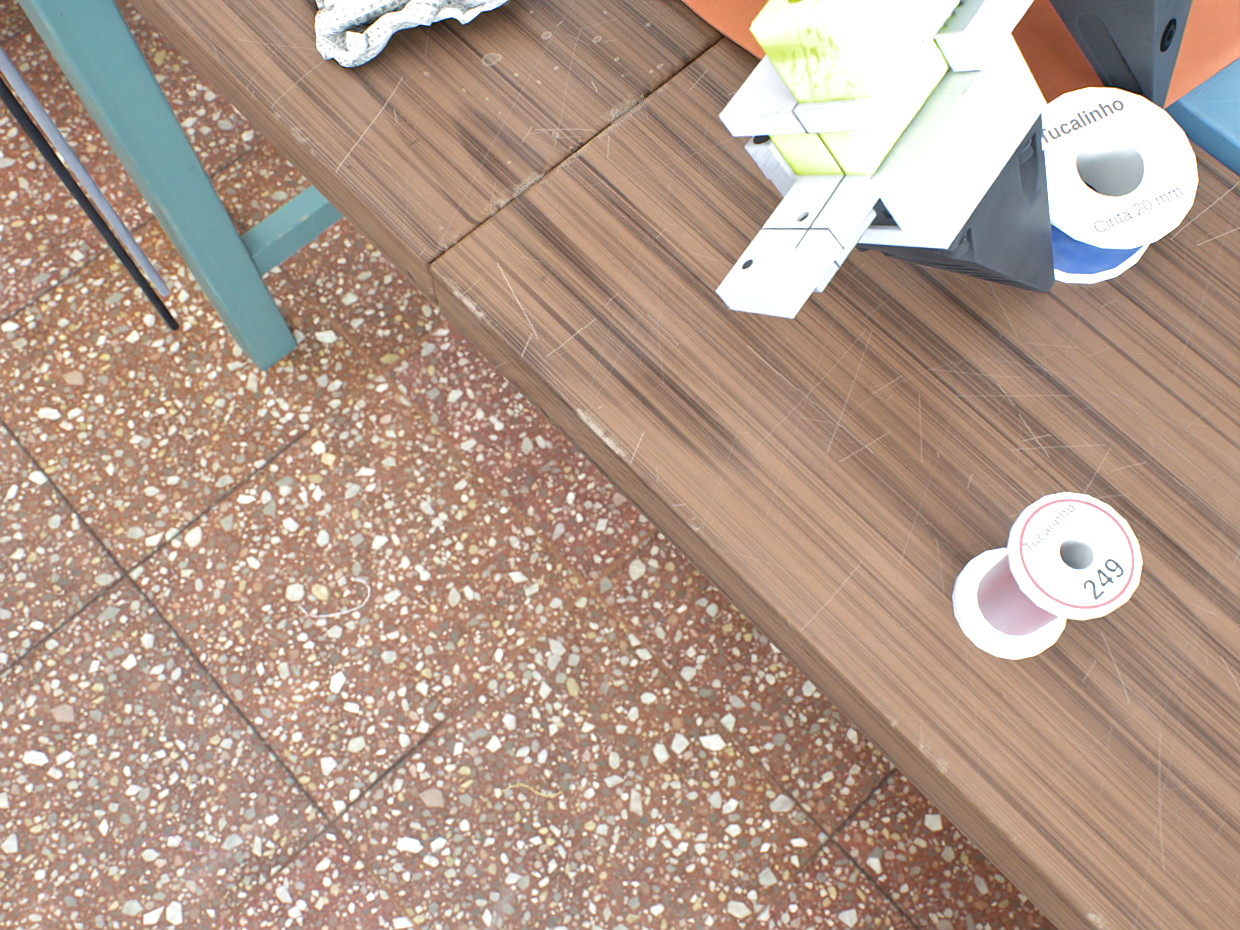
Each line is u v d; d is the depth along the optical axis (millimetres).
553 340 302
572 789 994
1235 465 291
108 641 1035
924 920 959
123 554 1065
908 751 271
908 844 981
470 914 956
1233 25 336
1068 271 308
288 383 1132
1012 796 261
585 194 318
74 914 952
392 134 325
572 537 1078
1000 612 262
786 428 293
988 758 264
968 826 275
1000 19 234
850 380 299
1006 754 264
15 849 969
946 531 284
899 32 215
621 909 959
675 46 338
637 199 318
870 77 213
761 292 235
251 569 1062
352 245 1190
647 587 1061
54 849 970
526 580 1062
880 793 996
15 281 1169
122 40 734
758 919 958
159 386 1129
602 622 1048
